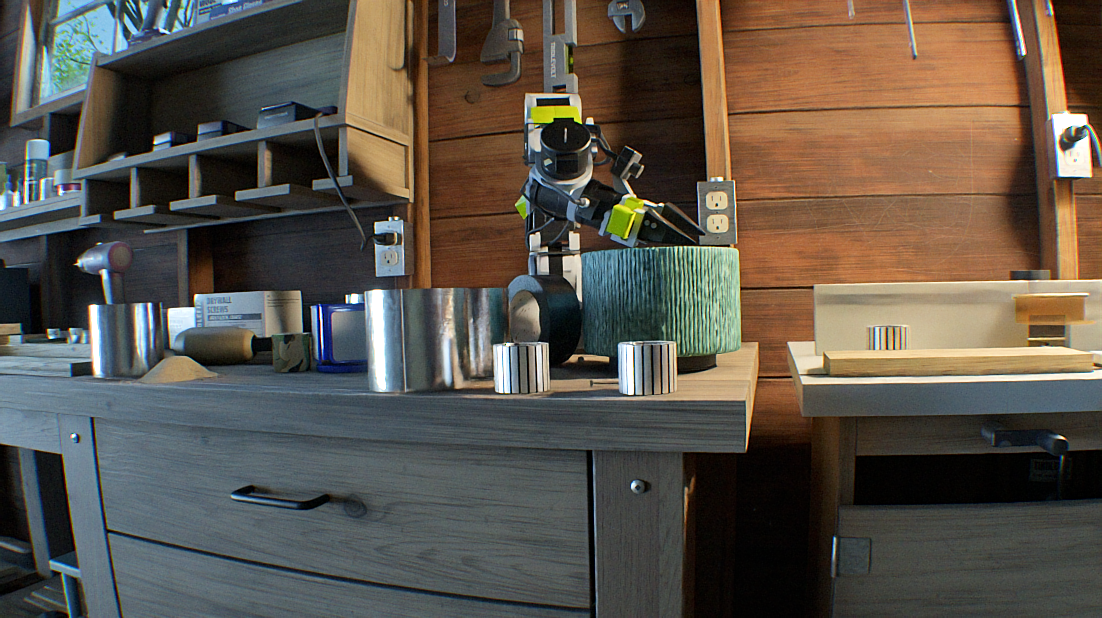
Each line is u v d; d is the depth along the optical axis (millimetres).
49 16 1784
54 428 893
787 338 1257
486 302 794
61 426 885
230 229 1607
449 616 710
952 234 1161
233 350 1003
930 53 1149
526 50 1370
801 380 669
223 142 1204
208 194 1289
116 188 1441
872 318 872
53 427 894
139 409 763
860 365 671
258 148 1203
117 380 816
